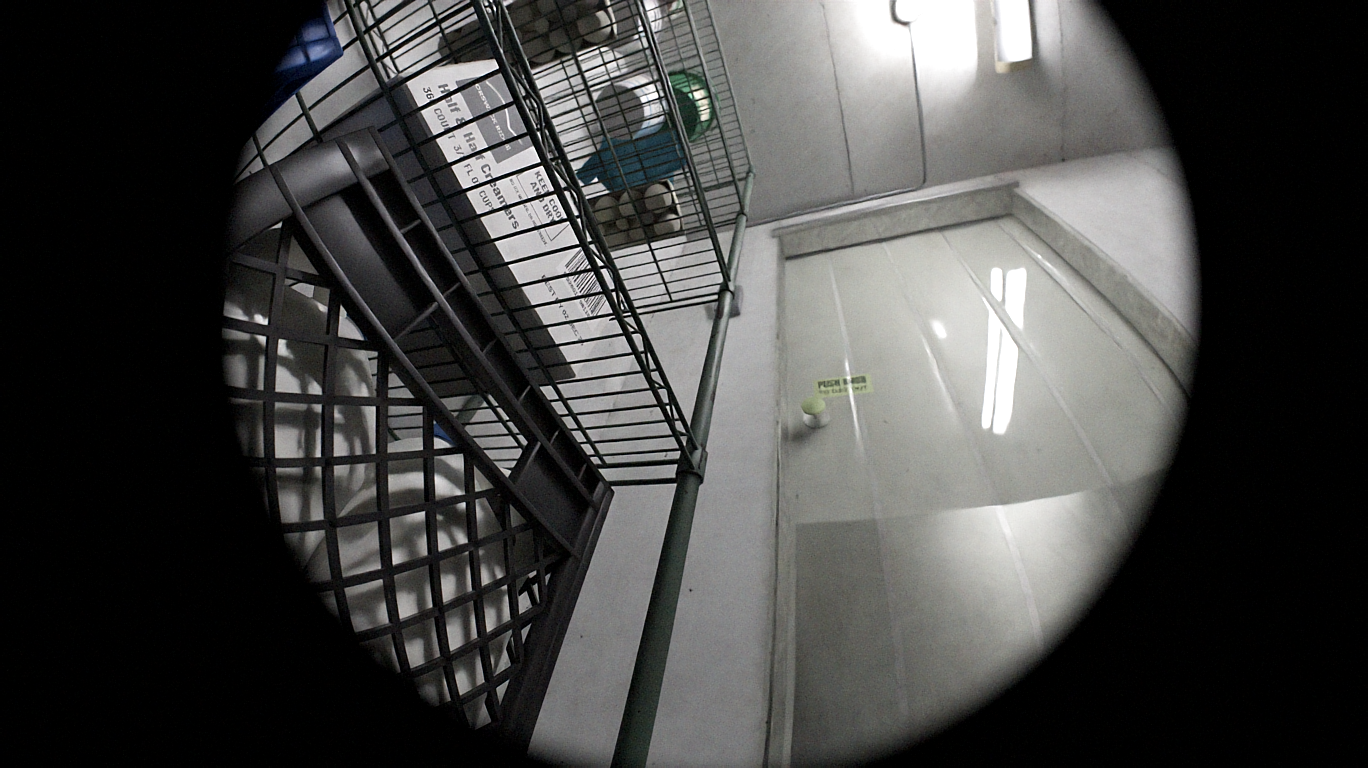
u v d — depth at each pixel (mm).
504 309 400
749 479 882
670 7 1205
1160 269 982
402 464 246
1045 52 1490
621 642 666
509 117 426
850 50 1620
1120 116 1544
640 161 1075
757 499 837
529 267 415
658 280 1709
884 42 1585
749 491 858
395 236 225
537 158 461
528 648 251
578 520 332
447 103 346
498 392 280
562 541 300
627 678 613
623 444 1076
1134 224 1181
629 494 937
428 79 329
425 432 227
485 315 279
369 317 202
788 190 1964
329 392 181
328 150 192
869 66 1641
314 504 168
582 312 486
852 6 1534
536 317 413
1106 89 1503
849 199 1945
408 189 238
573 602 293
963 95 1638
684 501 425
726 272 782
